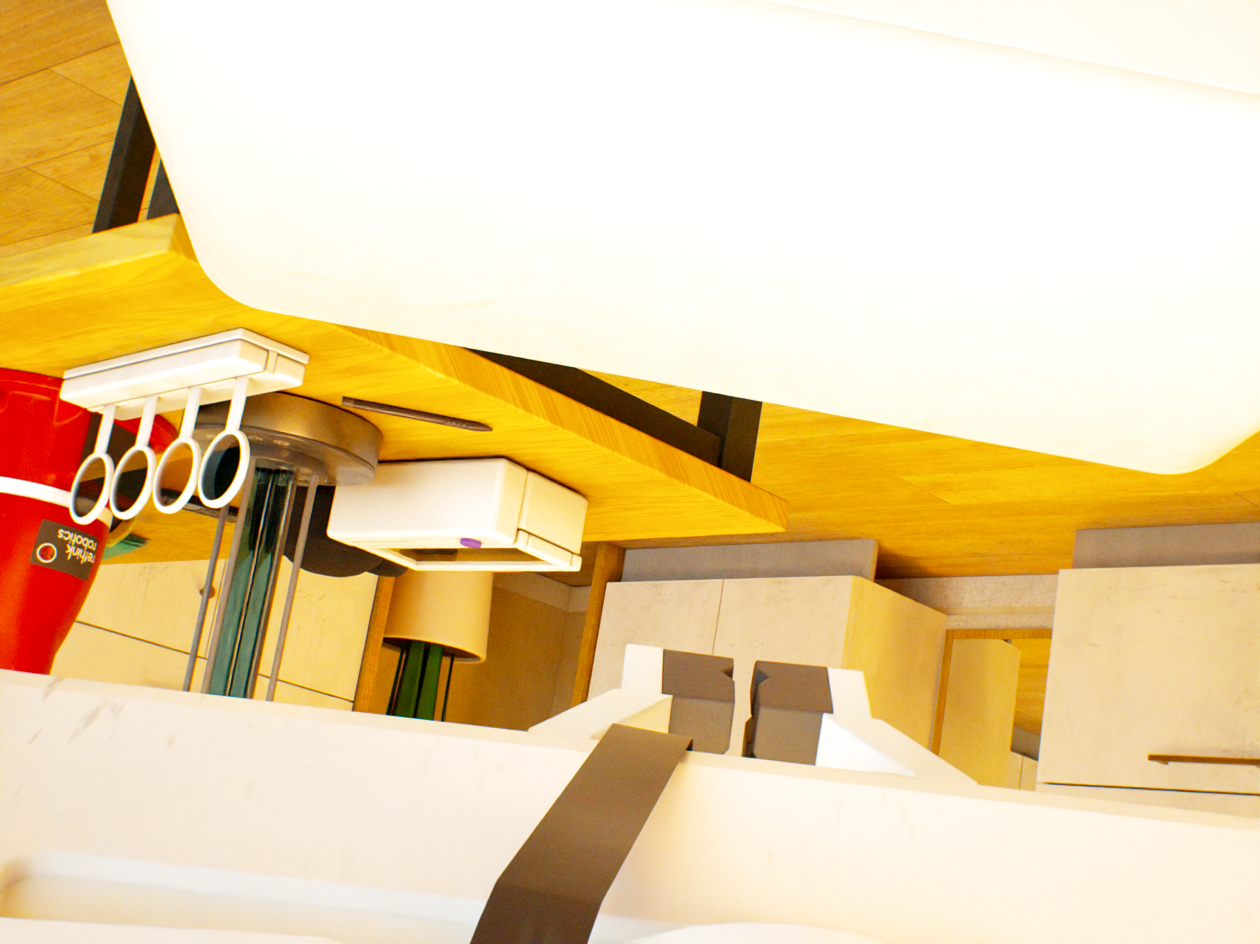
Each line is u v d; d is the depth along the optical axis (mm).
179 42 696
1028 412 927
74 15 2765
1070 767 4220
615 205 772
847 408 966
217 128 763
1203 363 830
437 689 5119
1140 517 4268
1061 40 624
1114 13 628
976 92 635
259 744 215
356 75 698
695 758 224
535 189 769
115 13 712
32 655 1659
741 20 617
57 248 1407
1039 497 4250
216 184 820
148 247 1323
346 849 198
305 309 957
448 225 821
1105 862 212
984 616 4941
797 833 210
